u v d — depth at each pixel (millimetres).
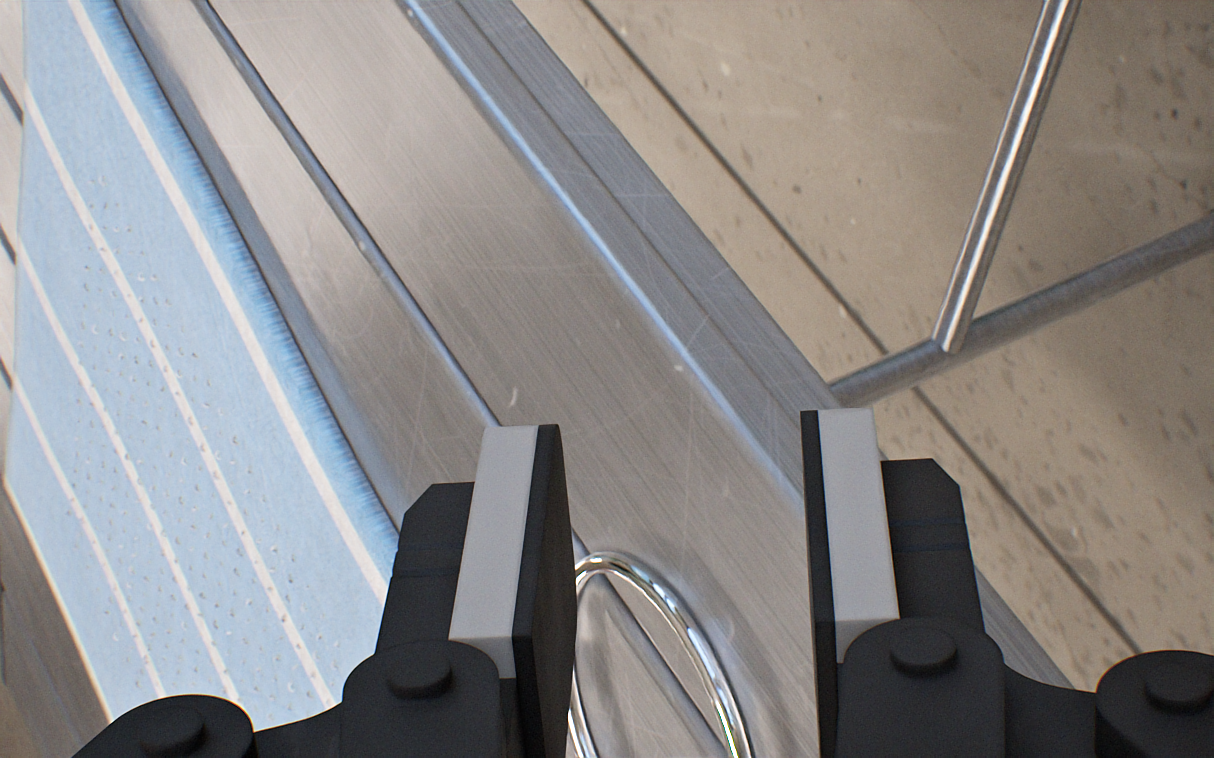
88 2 624
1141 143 1334
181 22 578
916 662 174
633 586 439
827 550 193
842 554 192
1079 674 1519
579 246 422
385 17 470
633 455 425
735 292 444
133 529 728
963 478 1577
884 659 177
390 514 540
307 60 512
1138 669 173
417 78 464
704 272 447
